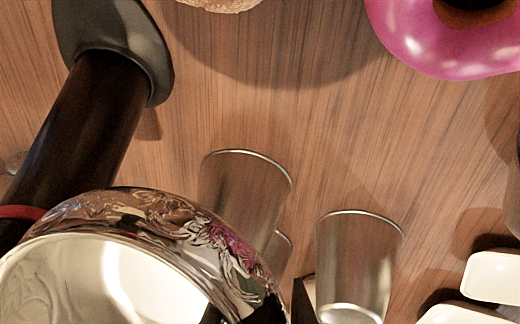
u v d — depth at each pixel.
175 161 0.509
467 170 0.449
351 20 0.364
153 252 0.209
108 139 0.372
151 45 0.401
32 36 0.426
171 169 0.519
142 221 0.221
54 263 0.281
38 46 0.433
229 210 0.456
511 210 0.407
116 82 0.390
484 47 0.316
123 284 0.297
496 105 0.395
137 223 0.220
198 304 0.287
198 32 0.394
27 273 0.274
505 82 0.380
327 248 0.511
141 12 0.384
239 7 0.342
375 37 0.370
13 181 0.350
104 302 0.299
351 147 0.453
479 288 0.548
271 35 0.384
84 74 0.389
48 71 0.451
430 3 0.310
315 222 0.541
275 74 0.409
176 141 0.488
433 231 0.518
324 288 0.496
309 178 0.493
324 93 0.415
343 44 0.379
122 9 0.382
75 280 0.291
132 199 0.228
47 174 0.345
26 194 0.337
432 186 0.471
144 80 0.409
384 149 0.448
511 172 0.387
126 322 0.303
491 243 0.515
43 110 0.489
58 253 0.279
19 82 0.467
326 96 0.417
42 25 0.416
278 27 0.378
